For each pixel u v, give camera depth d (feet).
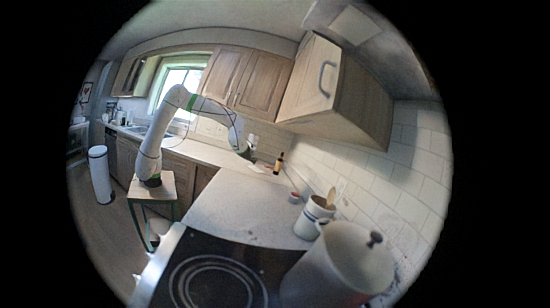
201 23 2.237
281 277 0.837
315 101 1.216
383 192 0.934
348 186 1.613
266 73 3.455
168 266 0.566
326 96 0.933
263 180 3.232
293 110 2.062
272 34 2.900
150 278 0.355
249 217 1.676
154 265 0.488
